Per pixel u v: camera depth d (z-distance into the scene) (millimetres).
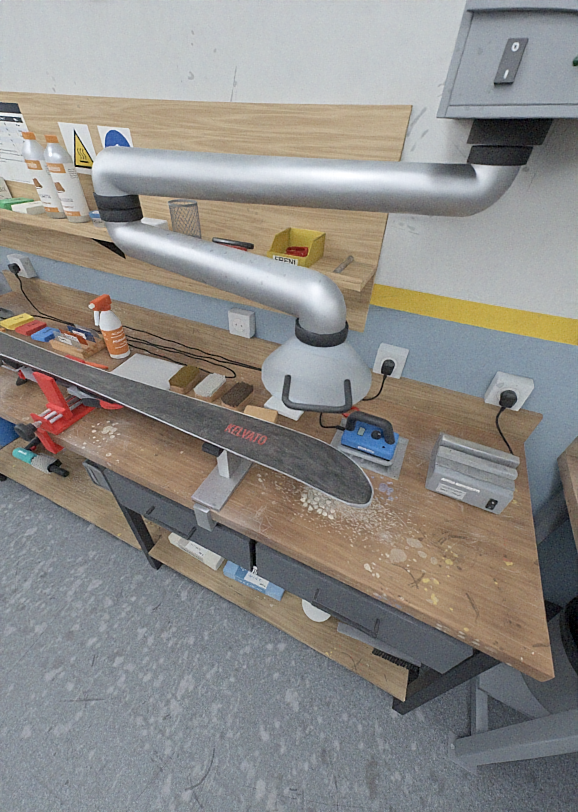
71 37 889
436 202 594
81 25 862
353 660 1140
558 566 1222
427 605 637
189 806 1032
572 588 1256
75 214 1082
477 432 1000
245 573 1302
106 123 964
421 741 1147
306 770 1090
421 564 695
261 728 1157
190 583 1502
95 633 1353
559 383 859
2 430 1922
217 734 1144
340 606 827
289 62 723
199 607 1429
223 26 739
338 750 1124
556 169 646
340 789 1063
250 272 566
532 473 1044
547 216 688
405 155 726
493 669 1137
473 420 1000
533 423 927
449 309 868
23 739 1133
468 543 733
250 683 1244
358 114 709
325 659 1303
